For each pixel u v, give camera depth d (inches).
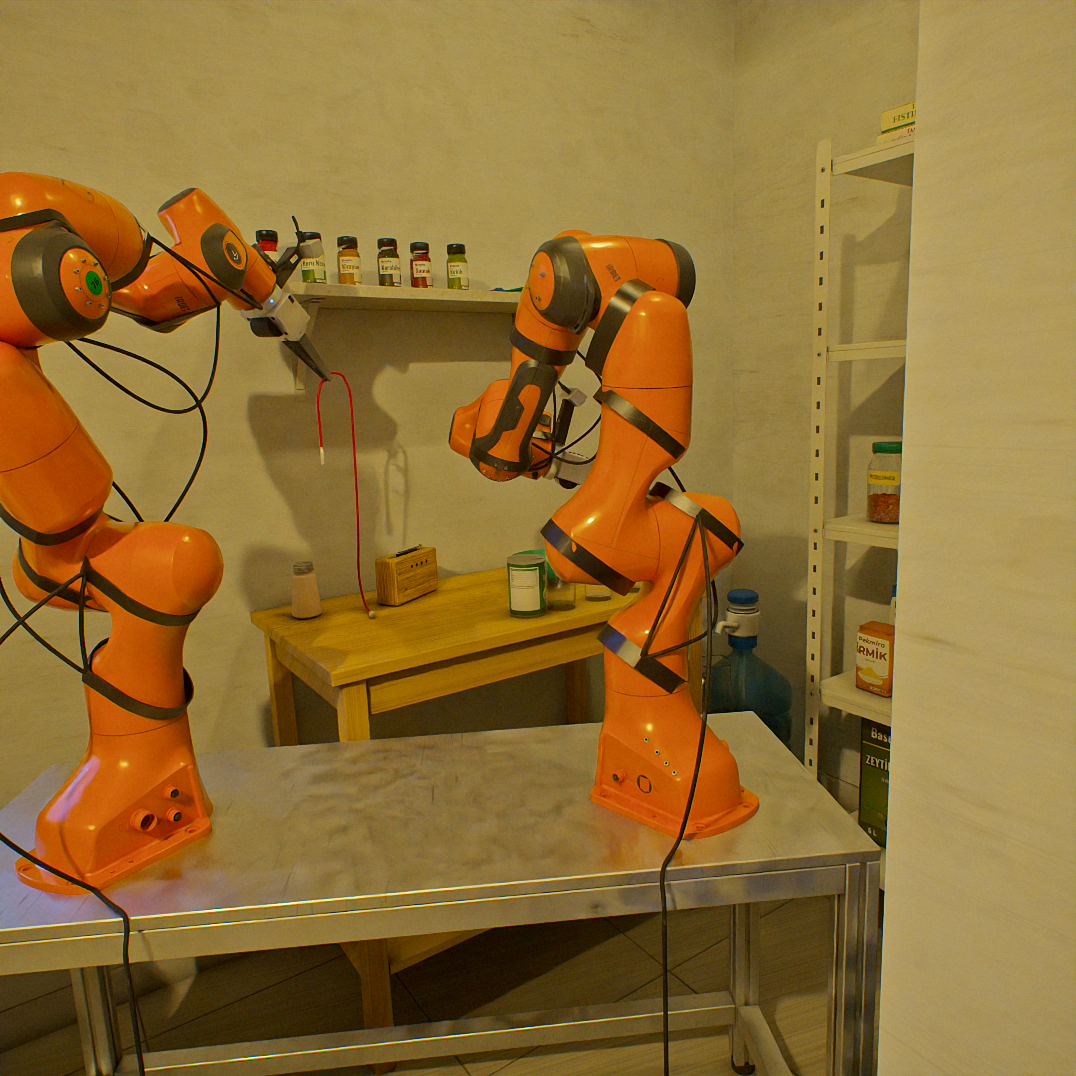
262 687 66.58
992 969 9.70
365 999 54.74
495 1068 55.50
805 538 87.76
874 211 76.25
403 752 47.15
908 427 9.69
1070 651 8.52
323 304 62.68
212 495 62.50
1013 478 8.77
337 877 34.99
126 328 57.79
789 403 87.20
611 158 79.83
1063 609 8.52
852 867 35.57
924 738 10.05
